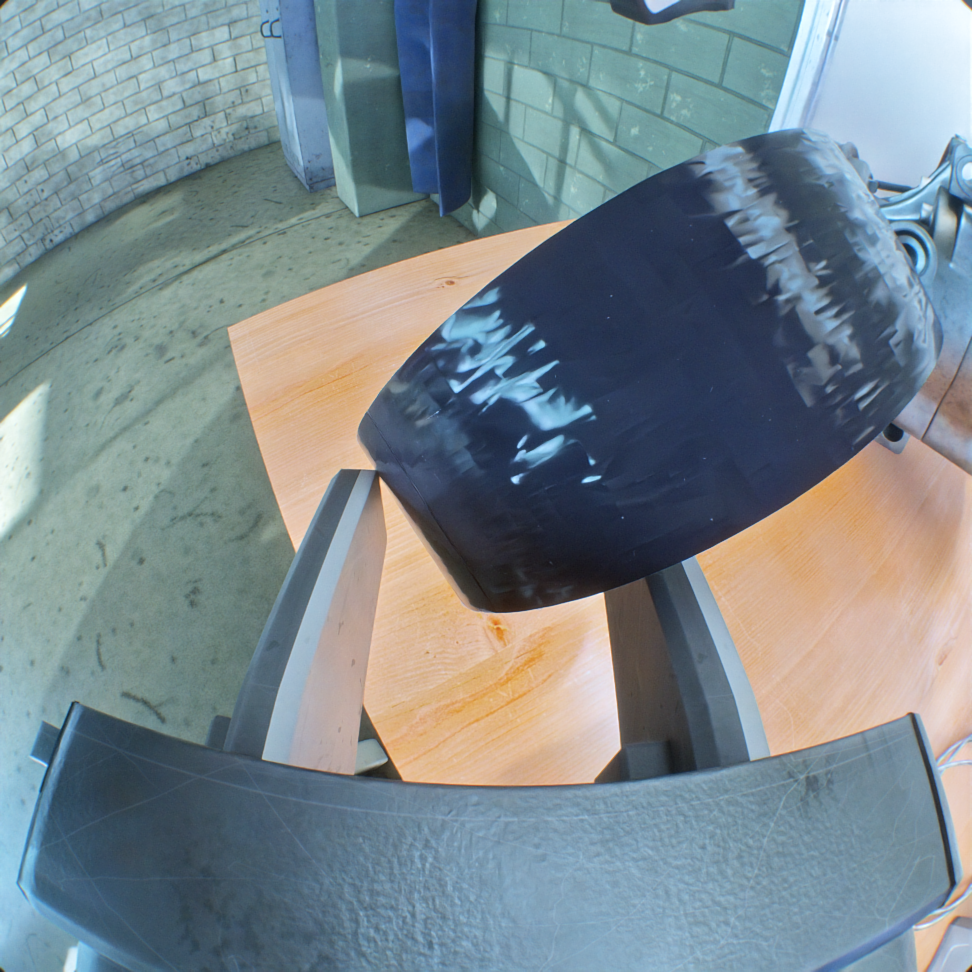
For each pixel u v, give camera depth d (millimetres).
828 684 224
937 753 188
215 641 931
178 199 2083
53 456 1162
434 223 1771
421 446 67
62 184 1722
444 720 220
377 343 346
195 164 2269
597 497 54
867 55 256
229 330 356
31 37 775
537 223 1354
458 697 226
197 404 1267
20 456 1158
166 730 813
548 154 1130
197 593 984
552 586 63
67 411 1259
